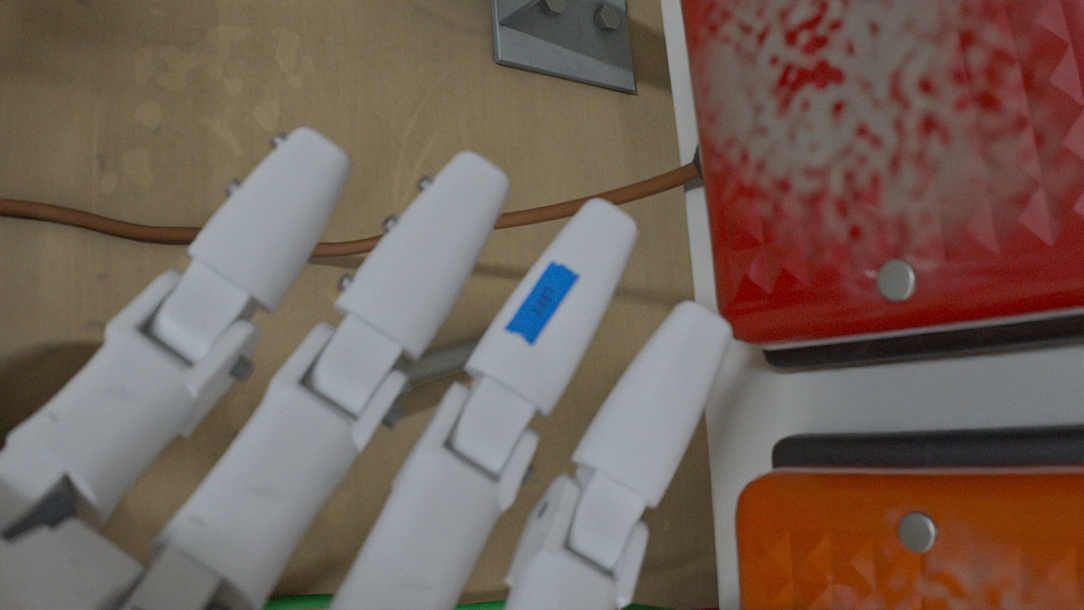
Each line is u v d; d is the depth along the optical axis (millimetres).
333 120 244
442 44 274
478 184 108
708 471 332
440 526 91
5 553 54
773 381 168
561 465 284
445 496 94
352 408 99
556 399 110
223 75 223
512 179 286
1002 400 127
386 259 103
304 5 242
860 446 139
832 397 156
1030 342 115
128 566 69
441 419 102
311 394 94
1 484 67
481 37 285
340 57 248
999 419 128
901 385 144
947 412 136
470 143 277
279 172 98
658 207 333
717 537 181
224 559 75
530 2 271
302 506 85
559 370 108
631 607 193
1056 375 119
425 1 272
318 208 100
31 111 186
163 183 209
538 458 278
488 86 285
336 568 226
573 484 106
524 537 107
